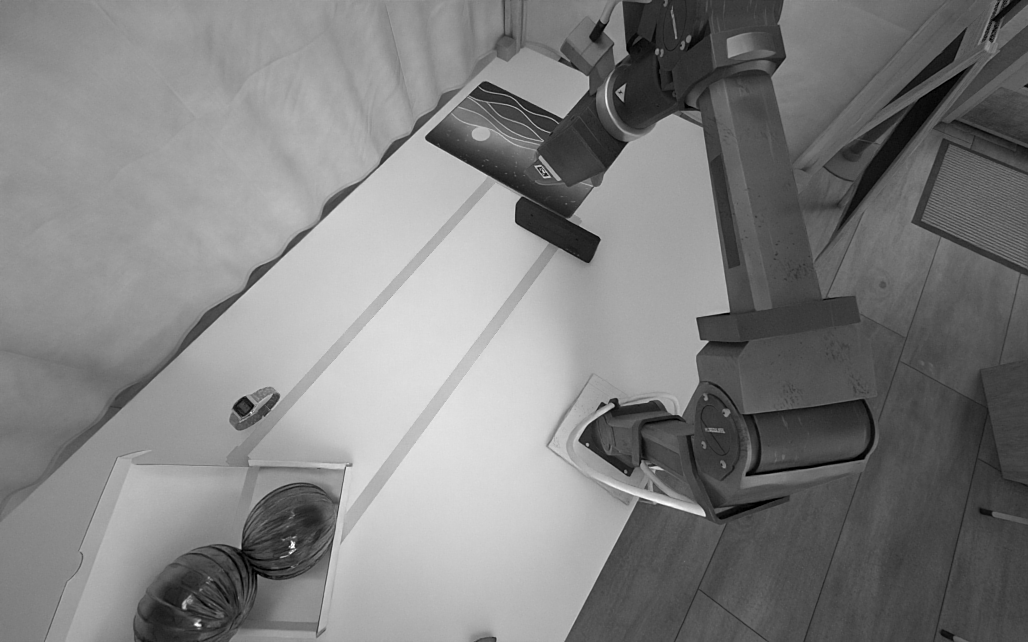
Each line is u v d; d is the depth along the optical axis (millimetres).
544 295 753
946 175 1771
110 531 448
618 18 866
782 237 230
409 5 728
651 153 889
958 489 1275
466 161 882
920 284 1565
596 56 352
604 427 515
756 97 241
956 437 1338
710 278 764
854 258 1613
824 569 1192
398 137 907
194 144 563
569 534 596
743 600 1163
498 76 992
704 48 240
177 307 686
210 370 699
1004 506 1255
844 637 1127
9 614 561
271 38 569
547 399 675
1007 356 1447
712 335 249
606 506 610
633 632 1135
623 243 797
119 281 584
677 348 710
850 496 1269
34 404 570
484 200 841
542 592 568
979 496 1267
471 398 677
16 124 409
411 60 814
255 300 752
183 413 670
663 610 1155
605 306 743
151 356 675
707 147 256
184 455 644
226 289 735
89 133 468
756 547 1216
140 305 626
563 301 747
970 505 1257
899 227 1670
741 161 235
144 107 492
